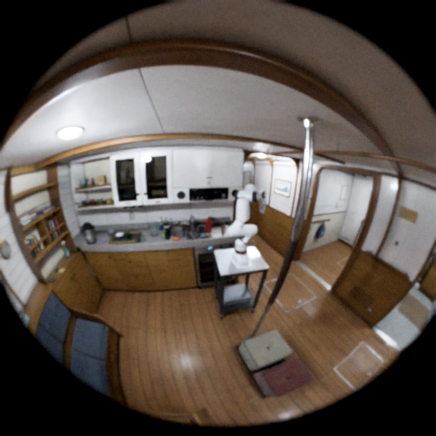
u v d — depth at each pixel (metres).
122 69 0.103
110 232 1.512
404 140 0.197
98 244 1.292
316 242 2.918
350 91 0.157
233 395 0.352
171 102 0.366
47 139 0.237
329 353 0.648
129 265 1.452
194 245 1.599
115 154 1.167
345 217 3.032
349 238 2.894
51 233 0.735
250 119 0.569
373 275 1.024
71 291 0.730
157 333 1.067
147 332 1.042
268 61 0.132
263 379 0.431
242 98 0.356
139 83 0.205
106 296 1.373
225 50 0.110
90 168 1.300
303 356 0.738
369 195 2.289
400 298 0.493
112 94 0.210
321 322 1.156
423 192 0.426
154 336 1.014
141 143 1.062
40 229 0.588
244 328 1.262
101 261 1.312
